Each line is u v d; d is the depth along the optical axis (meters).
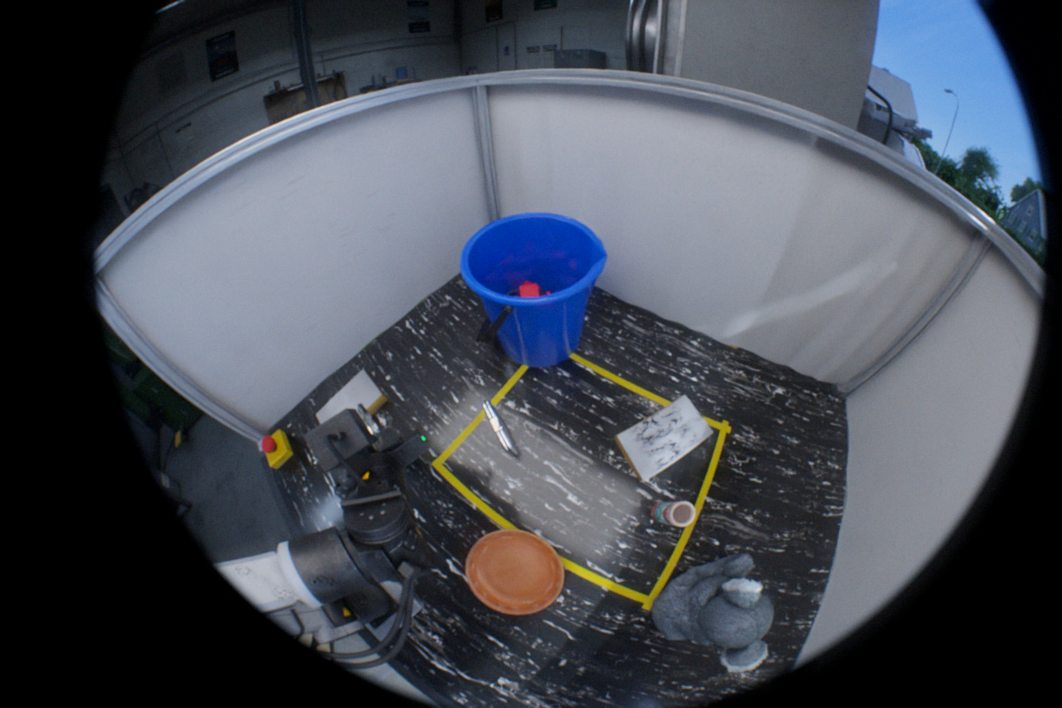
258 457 0.560
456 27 4.124
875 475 0.178
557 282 0.684
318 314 0.422
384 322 0.600
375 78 3.428
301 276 0.373
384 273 0.566
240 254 0.245
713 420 0.444
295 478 0.237
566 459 0.400
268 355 0.312
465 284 0.769
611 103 0.468
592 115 0.505
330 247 0.424
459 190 0.702
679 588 0.165
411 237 0.613
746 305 0.517
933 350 0.180
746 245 0.461
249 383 0.261
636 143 0.484
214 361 0.189
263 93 1.853
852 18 0.192
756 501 0.285
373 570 0.068
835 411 0.387
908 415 0.181
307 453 0.294
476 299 0.723
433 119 0.543
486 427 0.442
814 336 0.443
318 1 1.811
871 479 0.182
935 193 0.155
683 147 0.440
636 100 0.436
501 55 4.175
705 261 0.535
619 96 0.451
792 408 0.428
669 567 0.219
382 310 0.585
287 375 0.355
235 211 0.222
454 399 0.483
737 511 0.280
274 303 0.323
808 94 0.337
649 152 0.480
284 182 0.300
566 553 0.255
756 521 0.252
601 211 0.626
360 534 0.082
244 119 1.740
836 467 0.278
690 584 0.170
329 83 2.750
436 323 0.644
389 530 0.097
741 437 0.402
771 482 0.307
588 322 0.672
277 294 0.327
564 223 0.576
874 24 0.166
